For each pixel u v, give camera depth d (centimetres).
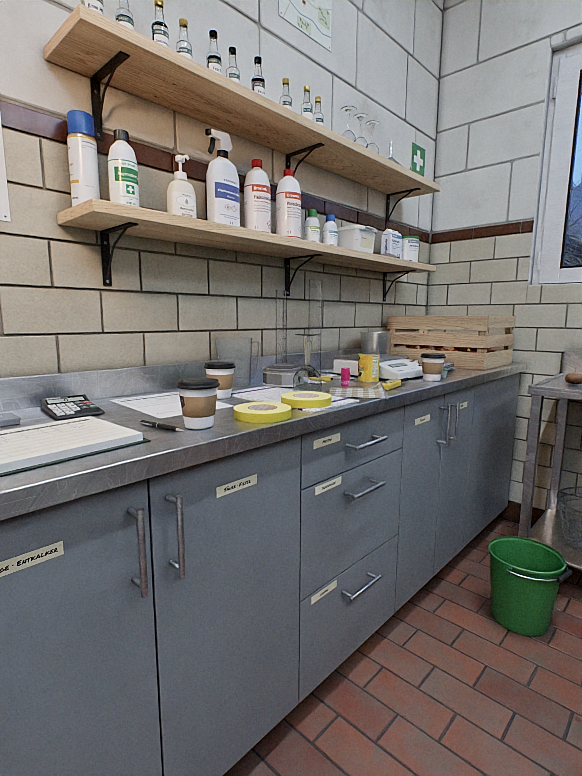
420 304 256.1
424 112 234.4
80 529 68.1
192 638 87.2
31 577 63.6
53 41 99.9
